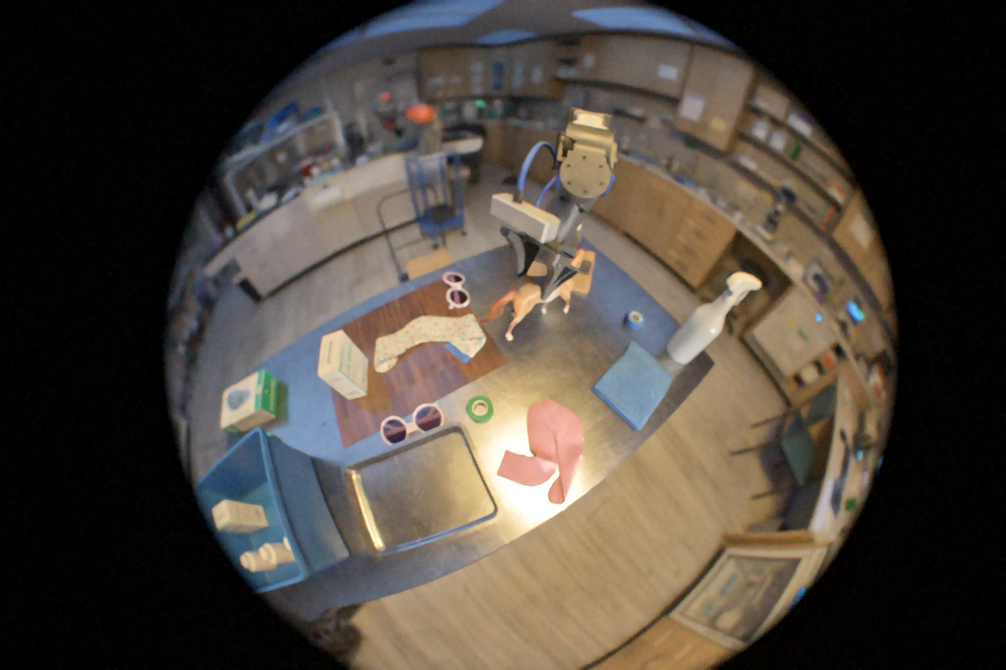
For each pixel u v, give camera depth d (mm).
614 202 2384
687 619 545
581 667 543
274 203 1210
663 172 1774
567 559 971
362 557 294
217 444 833
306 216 1519
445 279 648
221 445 850
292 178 1863
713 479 1204
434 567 314
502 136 3275
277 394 440
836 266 920
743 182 1428
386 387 497
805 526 676
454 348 559
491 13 784
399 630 602
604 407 517
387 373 516
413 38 1102
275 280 1676
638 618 735
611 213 2509
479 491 406
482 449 451
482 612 766
